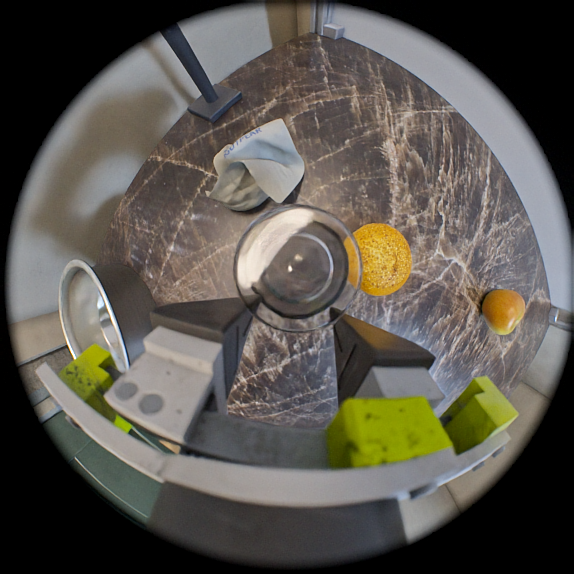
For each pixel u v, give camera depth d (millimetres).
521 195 145
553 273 138
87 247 286
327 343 202
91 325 199
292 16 144
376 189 177
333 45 138
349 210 182
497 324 141
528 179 110
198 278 200
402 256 151
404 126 161
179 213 191
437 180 169
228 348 54
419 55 95
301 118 169
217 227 192
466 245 177
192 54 75
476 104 102
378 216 181
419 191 173
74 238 234
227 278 198
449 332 194
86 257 297
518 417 458
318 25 110
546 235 127
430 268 185
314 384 210
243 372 213
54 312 236
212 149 179
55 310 240
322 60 148
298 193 183
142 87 145
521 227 160
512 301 124
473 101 102
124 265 204
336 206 183
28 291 138
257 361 210
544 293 168
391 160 171
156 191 188
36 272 153
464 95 106
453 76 90
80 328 174
